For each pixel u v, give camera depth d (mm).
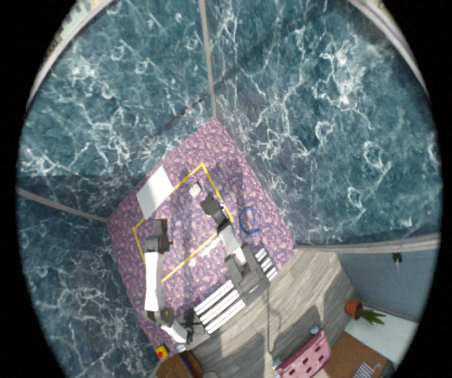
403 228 151
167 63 503
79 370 166
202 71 666
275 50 295
